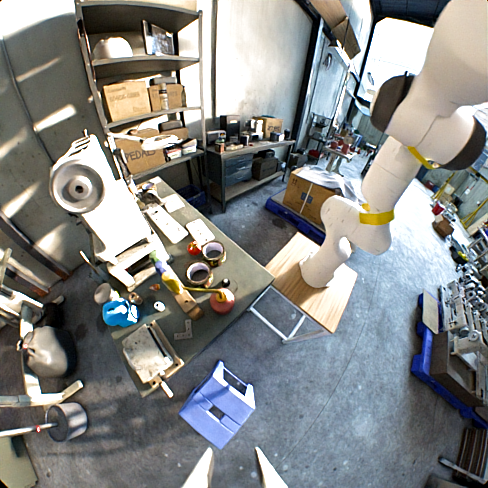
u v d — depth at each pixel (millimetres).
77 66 383
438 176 4993
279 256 717
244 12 728
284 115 2385
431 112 92
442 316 865
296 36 1245
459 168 102
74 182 159
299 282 631
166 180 1662
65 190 155
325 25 1180
